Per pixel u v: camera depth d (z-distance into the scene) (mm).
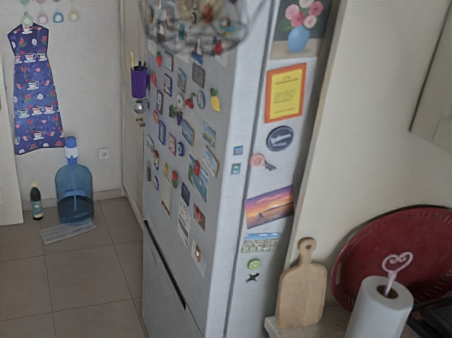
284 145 1125
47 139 2931
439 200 1196
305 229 1166
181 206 1484
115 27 2796
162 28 1458
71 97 2962
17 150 2876
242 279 1332
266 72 1029
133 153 2852
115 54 2876
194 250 1393
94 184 3304
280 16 971
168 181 1612
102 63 2889
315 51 1023
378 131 1056
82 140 3121
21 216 3135
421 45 968
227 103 1078
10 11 2650
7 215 3116
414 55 977
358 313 1085
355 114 1024
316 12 980
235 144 1108
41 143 2939
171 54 1423
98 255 2838
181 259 1574
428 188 1169
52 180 3229
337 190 1121
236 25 990
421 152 1108
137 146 2727
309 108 1093
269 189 1190
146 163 1884
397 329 1038
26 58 2716
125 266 2739
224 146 1123
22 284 2656
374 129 1052
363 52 953
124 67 2836
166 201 1665
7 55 2766
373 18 921
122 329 2337
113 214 3202
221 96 1106
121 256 2818
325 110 1005
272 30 985
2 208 3085
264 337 1476
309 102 1085
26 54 2709
